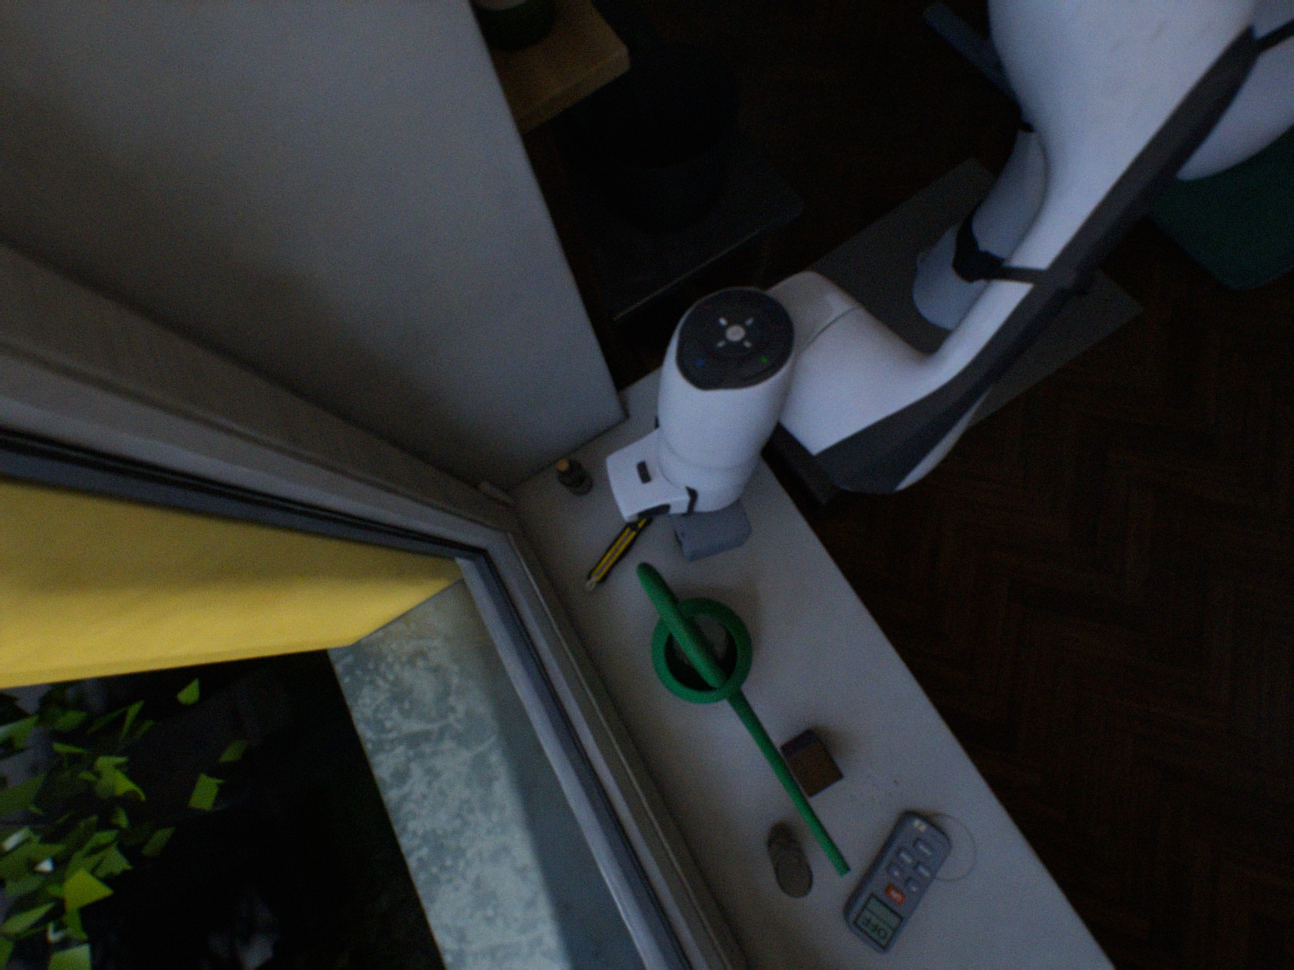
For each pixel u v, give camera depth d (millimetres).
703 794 595
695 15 1902
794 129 1734
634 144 747
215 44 192
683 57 651
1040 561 1342
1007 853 540
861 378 294
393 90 234
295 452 278
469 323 391
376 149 251
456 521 467
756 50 1827
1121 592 1299
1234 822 1169
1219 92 187
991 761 1264
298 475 284
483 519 520
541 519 697
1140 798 1204
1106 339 1436
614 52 403
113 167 207
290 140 230
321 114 227
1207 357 1387
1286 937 1114
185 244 244
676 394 284
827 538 1435
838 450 312
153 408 205
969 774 560
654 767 609
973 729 1284
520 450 630
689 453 323
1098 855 1193
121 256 235
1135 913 1161
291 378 348
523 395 522
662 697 625
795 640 616
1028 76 219
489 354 436
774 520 650
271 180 240
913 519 1411
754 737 520
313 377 357
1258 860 1148
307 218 263
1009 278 240
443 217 302
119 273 241
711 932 472
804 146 1714
